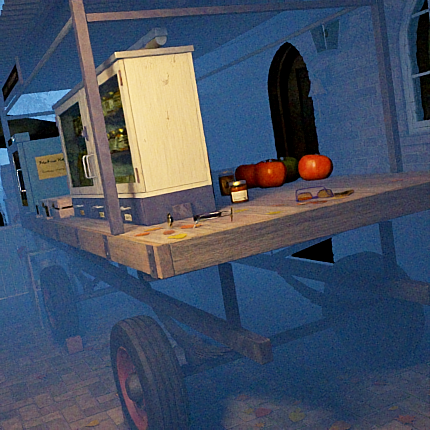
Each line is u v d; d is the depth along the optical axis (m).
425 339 3.133
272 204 2.183
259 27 5.311
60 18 2.714
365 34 4.105
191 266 1.698
